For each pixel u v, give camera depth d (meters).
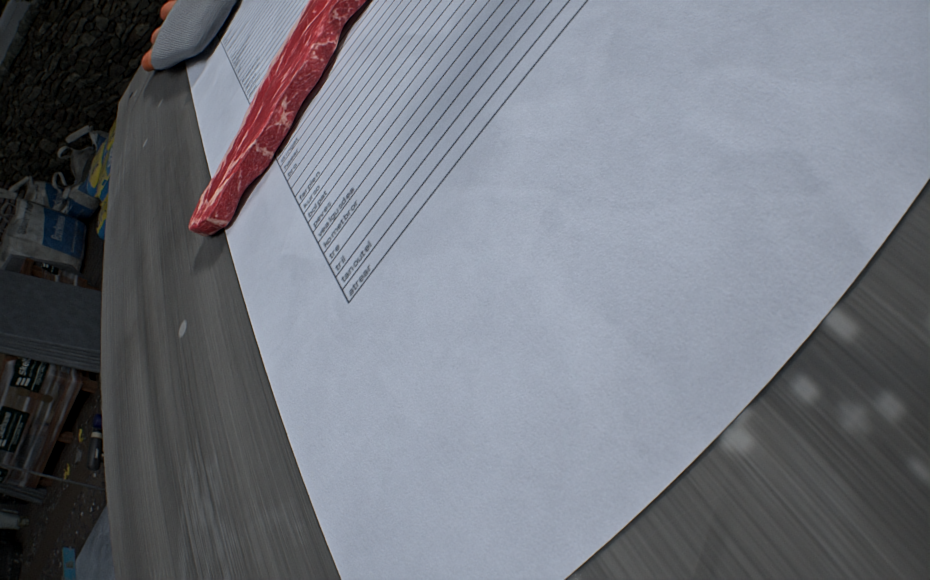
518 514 0.098
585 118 0.119
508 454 0.104
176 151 0.329
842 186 0.079
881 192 0.074
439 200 0.142
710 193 0.095
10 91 4.761
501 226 0.125
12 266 3.476
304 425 0.148
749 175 0.091
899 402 0.065
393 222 0.151
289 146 0.212
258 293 0.189
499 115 0.138
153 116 0.420
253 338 0.184
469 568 0.101
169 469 0.198
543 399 0.103
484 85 0.146
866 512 0.063
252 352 0.181
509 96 0.138
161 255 0.280
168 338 0.236
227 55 0.325
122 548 0.209
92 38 4.079
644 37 0.116
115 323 0.303
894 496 0.062
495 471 0.105
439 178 0.145
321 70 0.208
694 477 0.082
